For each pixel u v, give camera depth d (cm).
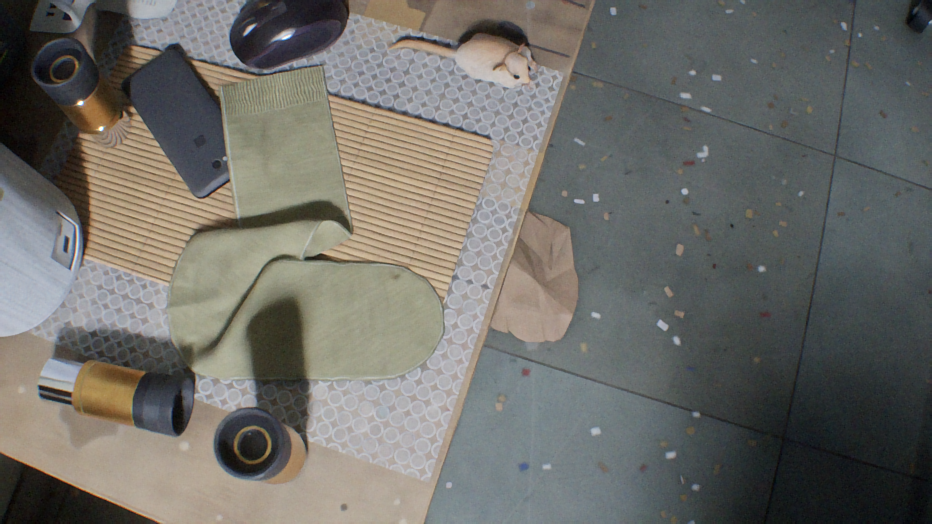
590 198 145.8
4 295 47.7
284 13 58.8
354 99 61.1
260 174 57.9
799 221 145.4
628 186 146.8
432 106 61.1
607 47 156.6
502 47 59.8
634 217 144.8
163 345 54.6
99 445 52.1
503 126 60.7
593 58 155.7
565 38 63.4
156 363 54.1
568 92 153.0
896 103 154.7
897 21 161.6
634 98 152.9
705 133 150.9
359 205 57.8
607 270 141.4
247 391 53.7
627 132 150.5
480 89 61.7
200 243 55.7
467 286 56.5
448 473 129.4
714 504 128.4
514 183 59.1
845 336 138.3
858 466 130.7
